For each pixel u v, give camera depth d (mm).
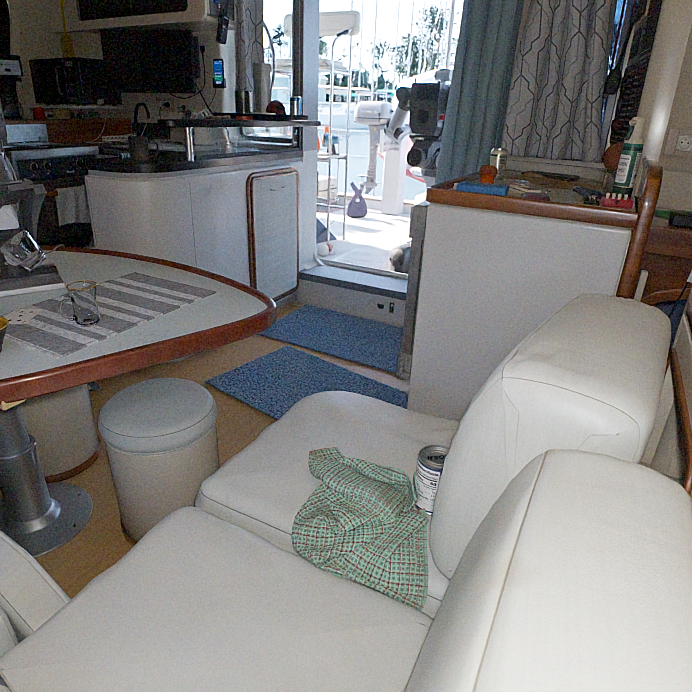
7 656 700
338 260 4241
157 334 1049
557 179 2129
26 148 2710
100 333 1034
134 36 2840
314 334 2807
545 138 2295
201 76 3076
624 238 1349
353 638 745
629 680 308
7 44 2849
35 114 2937
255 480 1062
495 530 494
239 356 2556
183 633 740
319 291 3178
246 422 2027
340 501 998
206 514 978
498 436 674
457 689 328
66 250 1601
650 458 1004
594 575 384
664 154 1694
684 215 1416
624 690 302
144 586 816
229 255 2561
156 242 2168
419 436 1228
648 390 631
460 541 769
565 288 1468
